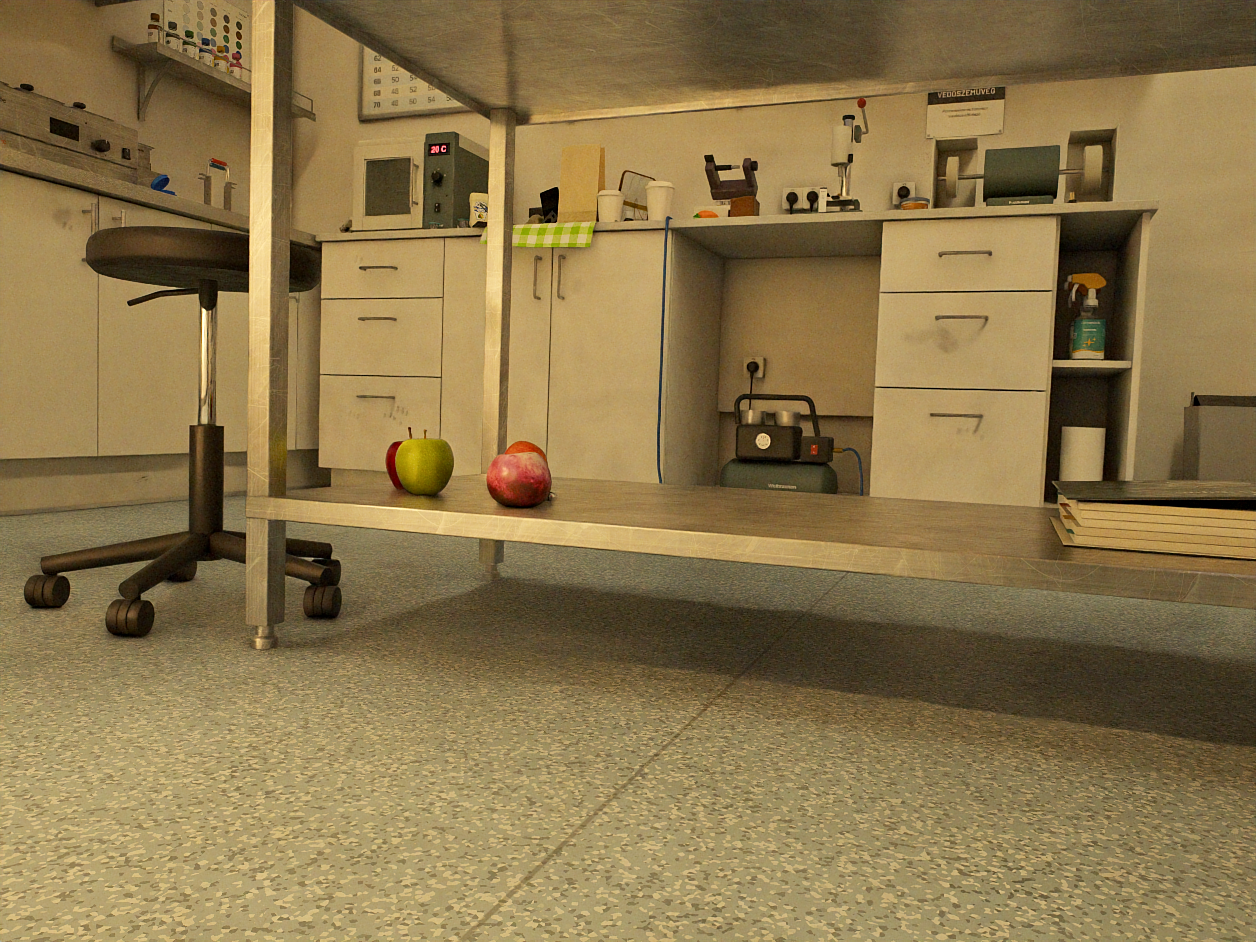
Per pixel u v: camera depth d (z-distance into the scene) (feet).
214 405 4.911
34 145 8.287
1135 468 9.975
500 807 2.558
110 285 8.761
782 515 4.002
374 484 4.827
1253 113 9.470
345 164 13.314
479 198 10.775
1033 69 4.836
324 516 3.926
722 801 2.650
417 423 10.718
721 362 11.381
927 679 3.989
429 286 10.588
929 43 4.552
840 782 2.820
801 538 3.253
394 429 10.830
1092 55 4.628
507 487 3.864
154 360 9.259
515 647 4.281
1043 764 3.031
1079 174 9.326
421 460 4.245
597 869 2.231
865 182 10.825
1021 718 3.501
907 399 8.822
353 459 11.047
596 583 5.950
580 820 2.495
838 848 2.384
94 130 8.817
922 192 10.611
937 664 4.244
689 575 6.369
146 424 9.213
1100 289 9.114
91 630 4.317
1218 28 4.269
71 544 6.754
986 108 10.327
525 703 3.471
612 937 1.944
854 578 6.483
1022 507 4.822
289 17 4.001
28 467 8.343
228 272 4.560
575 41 4.682
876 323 10.723
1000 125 10.284
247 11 12.686
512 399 10.280
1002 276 8.488
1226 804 2.756
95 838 2.297
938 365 8.713
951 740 3.230
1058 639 4.832
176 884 2.094
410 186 10.910
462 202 11.074
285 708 3.318
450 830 2.409
